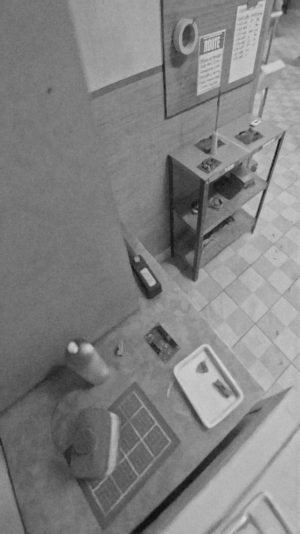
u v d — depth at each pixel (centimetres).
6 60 21.3
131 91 90.7
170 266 182.4
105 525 44.9
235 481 39.0
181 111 111.6
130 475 49.4
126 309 67.5
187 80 101.0
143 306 71.8
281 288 163.0
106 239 46.0
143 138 108.2
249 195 149.3
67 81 25.8
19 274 37.8
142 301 72.7
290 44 462.7
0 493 46.4
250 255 180.5
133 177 118.9
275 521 35.4
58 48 23.3
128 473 49.6
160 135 113.0
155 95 98.1
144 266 74.8
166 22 80.3
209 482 39.5
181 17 82.2
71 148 31.1
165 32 82.3
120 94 88.8
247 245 185.8
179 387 58.8
